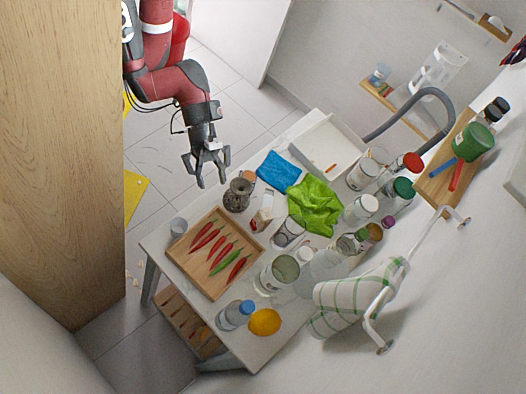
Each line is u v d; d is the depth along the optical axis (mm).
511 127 668
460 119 771
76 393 601
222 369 1254
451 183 667
